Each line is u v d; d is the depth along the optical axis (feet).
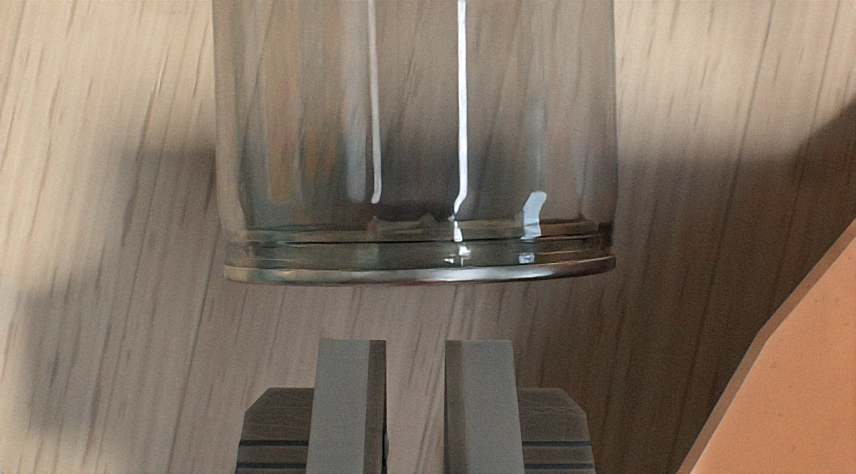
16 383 1.027
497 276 0.827
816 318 0.820
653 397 1.018
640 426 1.018
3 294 1.026
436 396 1.021
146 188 1.021
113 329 1.025
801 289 0.809
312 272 0.832
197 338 1.023
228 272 0.885
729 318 1.015
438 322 1.020
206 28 1.017
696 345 1.016
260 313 1.022
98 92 1.020
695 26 1.010
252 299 1.022
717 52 1.010
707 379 1.017
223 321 1.023
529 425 0.574
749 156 1.012
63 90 1.021
